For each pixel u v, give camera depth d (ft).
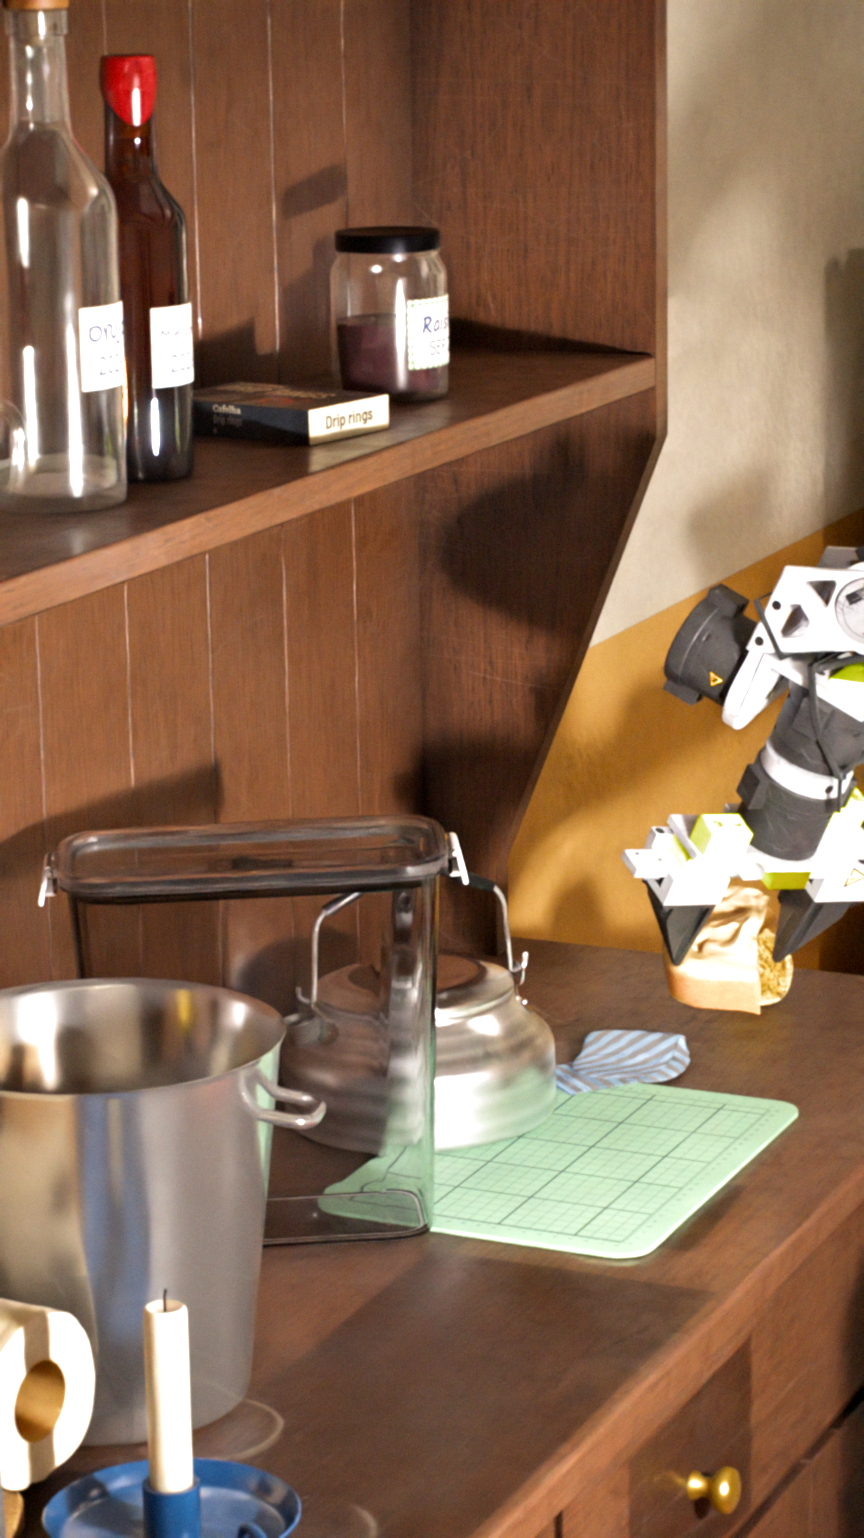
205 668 8.181
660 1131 7.992
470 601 9.121
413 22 8.842
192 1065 6.842
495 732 9.173
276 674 8.496
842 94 12.057
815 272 11.966
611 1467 6.782
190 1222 6.381
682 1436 7.108
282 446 7.525
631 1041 8.503
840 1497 8.139
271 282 8.309
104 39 7.563
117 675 7.826
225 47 8.021
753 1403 7.476
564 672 9.058
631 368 8.639
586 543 8.957
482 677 9.154
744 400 11.466
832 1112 8.126
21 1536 6.148
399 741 9.133
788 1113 8.091
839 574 7.510
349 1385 6.729
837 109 12.025
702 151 10.959
